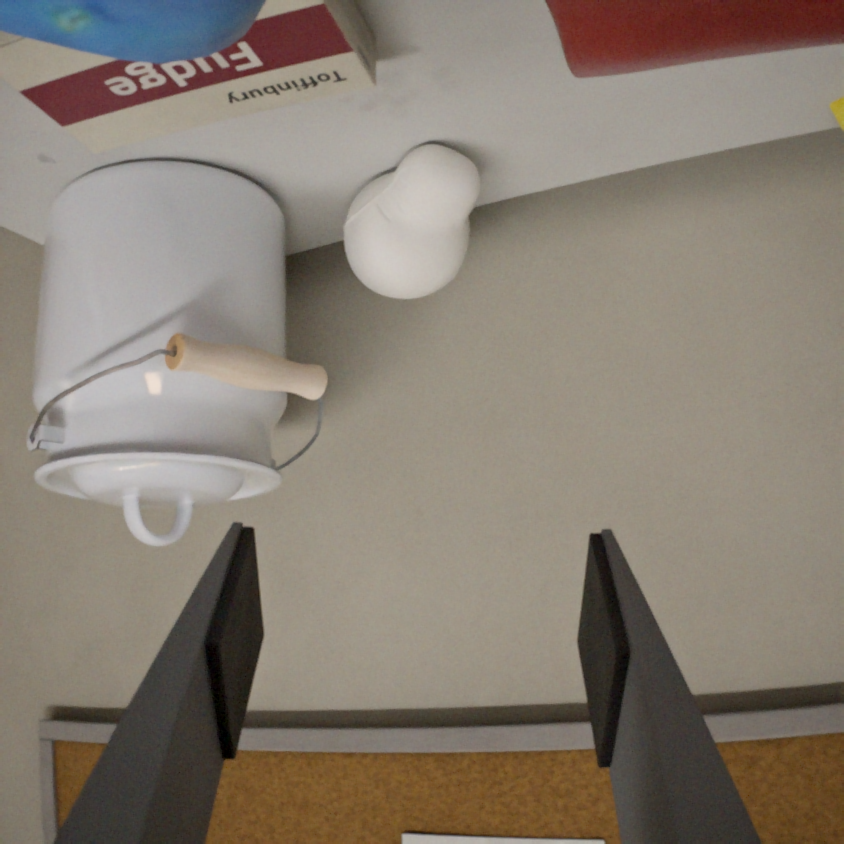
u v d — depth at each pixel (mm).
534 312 734
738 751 595
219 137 619
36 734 877
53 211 653
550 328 726
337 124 613
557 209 742
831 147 654
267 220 673
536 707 673
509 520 711
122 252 610
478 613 707
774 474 633
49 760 842
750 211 674
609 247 717
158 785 111
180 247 617
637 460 677
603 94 588
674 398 674
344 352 802
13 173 638
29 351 980
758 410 646
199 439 605
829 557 606
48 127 586
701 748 116
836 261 639
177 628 138
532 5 499
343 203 722
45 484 650
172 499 659
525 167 679
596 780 632
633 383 689
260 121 603
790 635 607
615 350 700
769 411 642
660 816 112
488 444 730
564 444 703
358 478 773
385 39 526
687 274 686
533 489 707
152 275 607
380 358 786
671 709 123
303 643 766
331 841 708
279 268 684
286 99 520
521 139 641
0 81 529
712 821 105
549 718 668
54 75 476
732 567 633
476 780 669
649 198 710
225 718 143
